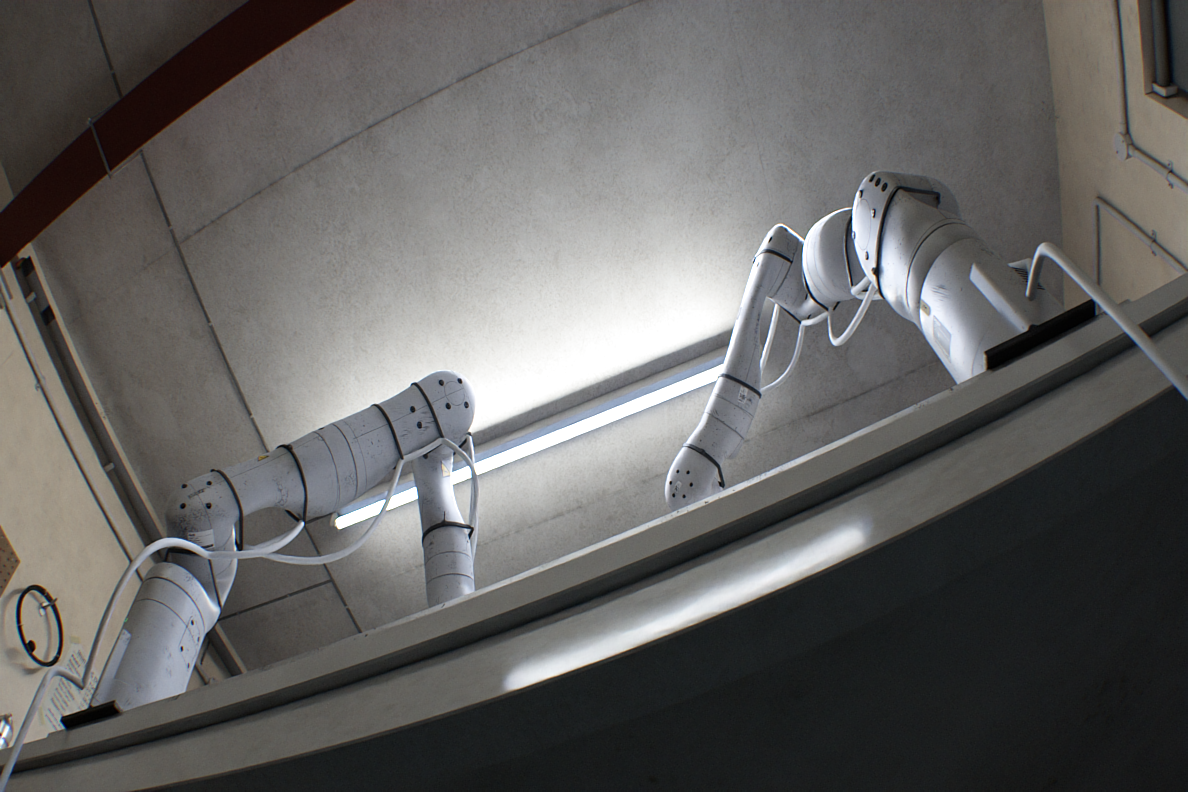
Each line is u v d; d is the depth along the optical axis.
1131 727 0.603
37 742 0.576
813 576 0.415
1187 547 0.502
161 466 2.480
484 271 2.249
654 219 2.204
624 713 0.453
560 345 2.358
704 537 0.460
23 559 1.815
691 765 0.550
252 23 1.710
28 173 1.984
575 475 2.554
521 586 0.491
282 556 0.893
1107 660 0.549
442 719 0.450
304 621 2.790
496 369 2.383
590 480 2.565
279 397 2.388
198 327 2.268
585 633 0.455
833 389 2.460
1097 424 0.389
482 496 2.575
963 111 2.073
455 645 0.489
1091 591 0.509
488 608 0.488
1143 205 1.678
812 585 0.417
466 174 2.125
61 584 1.965
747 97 2.061
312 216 2.146
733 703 0.523
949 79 2.032
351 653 0.507
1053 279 2.313
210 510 0.828
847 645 0.506
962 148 2.123
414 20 1.933
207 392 2.367
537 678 0.443
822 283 0.933
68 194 1.840
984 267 0.537
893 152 2.130
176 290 2.210
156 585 0.735
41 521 1.935
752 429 2.510
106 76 1.895
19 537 1.818
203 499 0.832
